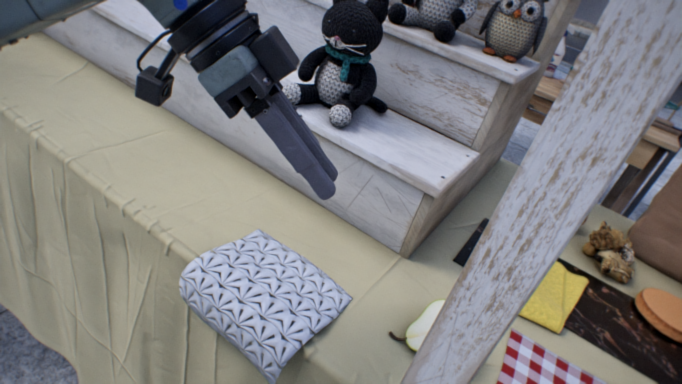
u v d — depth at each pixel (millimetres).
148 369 698
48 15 260
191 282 513
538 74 839
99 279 707
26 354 1226
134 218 573
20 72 809
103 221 622
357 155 611
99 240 665
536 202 226
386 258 624
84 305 763
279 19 818
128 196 598
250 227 607
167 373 676
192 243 554
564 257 742
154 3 308
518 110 857
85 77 855
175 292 572
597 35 187
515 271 246
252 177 710
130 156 676
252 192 676
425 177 576
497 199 857
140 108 808
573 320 608
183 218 588
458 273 636
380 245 645
